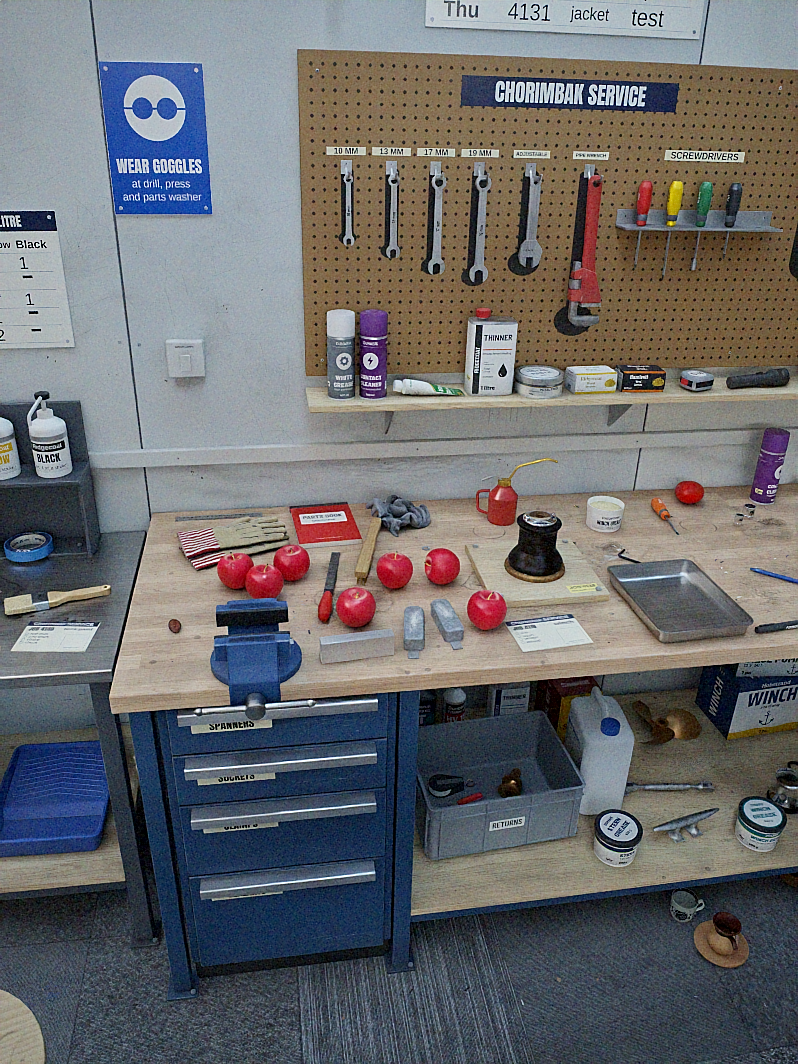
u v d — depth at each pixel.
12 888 1.894
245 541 1.948
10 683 1.606
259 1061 1.788
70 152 1.754
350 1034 1.847
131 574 1.956
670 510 2.217
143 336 1.949
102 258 1.859
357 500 2.225
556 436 2.211
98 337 1.934
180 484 2.127
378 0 1.718
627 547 2.025
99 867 1.946
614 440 2.238
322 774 1.669
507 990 1.949
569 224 1.963
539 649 1.634
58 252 1.833
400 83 1.774
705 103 1.887
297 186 1.855
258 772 1.597
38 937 2.041
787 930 2.105
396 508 2.102
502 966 2.005
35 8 1.630
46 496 2.040
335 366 1.936
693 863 2.045
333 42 1.740
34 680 1.611
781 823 2.058
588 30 1.798
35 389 1.964
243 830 1.703
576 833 2.125
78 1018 1.861
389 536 2.048
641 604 1.791
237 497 2.167
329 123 1.787
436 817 1.975
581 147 1.889
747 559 1.984
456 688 2.360
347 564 1.920
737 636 1.691
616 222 1.975
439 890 1.961
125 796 1.824
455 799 2.216
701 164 1.947
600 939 2.076
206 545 1.923
